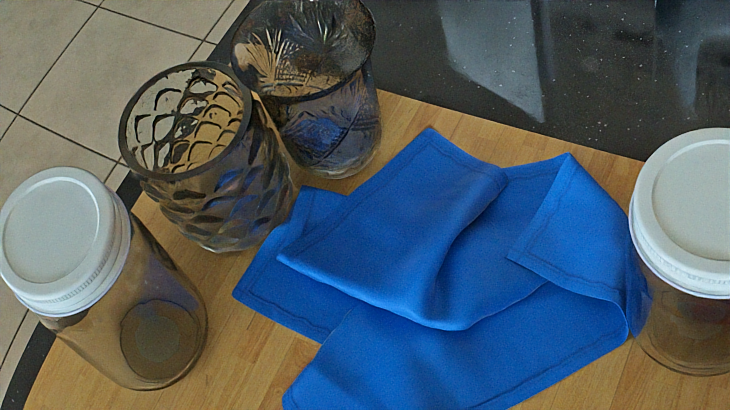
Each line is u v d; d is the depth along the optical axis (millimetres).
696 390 435
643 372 442
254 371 442
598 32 601
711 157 379
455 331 455
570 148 538
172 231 500
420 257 463
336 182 524
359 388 435
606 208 497
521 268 472
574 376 442
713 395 432
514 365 446
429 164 531
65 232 354
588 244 482
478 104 563
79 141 1636
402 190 518
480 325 461
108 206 364
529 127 551
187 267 484
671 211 362
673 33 599
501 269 469
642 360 447
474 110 560
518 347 452
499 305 459
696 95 564
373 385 435
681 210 362
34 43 1818
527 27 606
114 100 1706
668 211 362
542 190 517
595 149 537
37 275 338
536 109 560
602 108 559
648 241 353
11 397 413
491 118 556
